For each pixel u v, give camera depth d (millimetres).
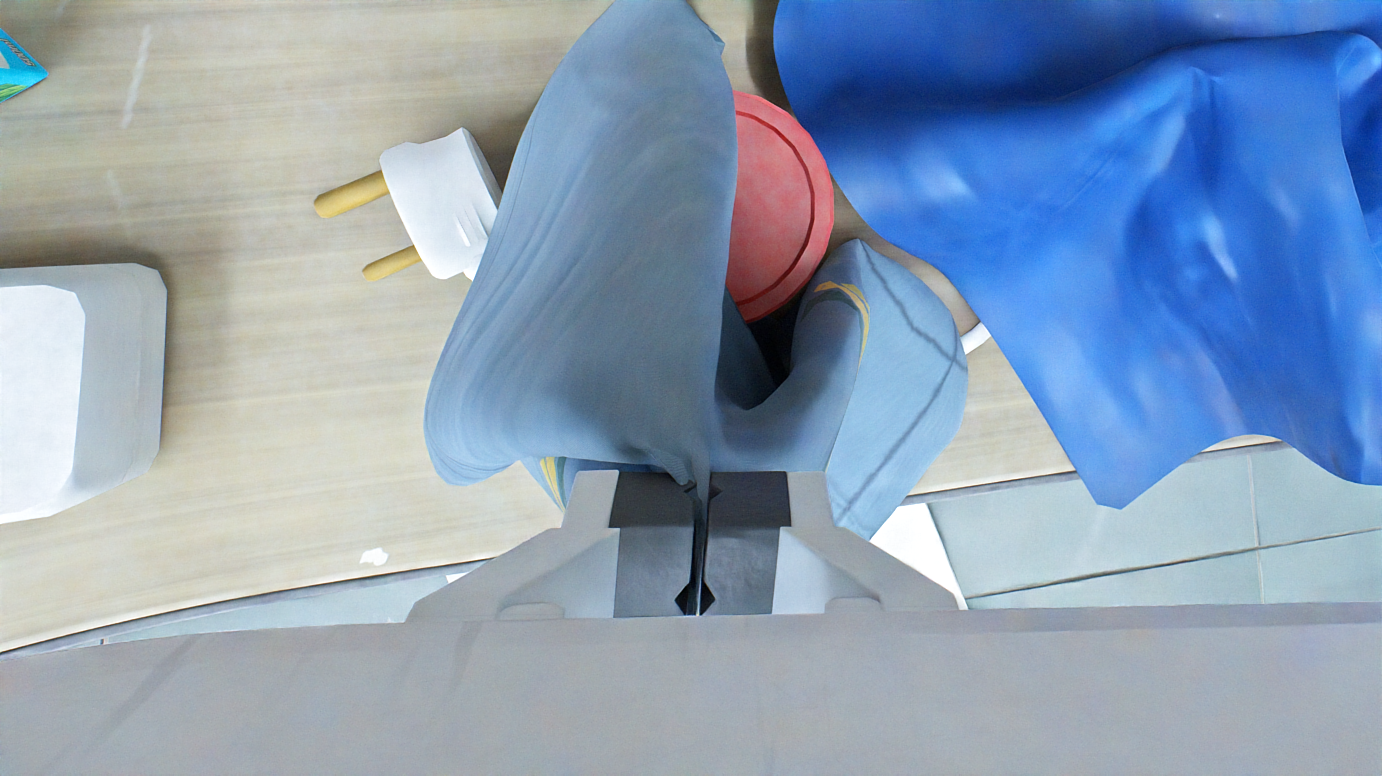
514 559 117
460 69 349
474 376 195
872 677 91
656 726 83
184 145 331
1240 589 1281
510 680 86
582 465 200
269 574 329
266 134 336
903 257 374
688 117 230
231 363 330
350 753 77
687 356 157
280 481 331
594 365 162
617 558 127
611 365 160
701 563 149
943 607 117
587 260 194
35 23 326
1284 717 93
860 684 90
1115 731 89
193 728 79
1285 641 104
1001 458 377
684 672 89
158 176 330
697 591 138
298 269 336
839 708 87
